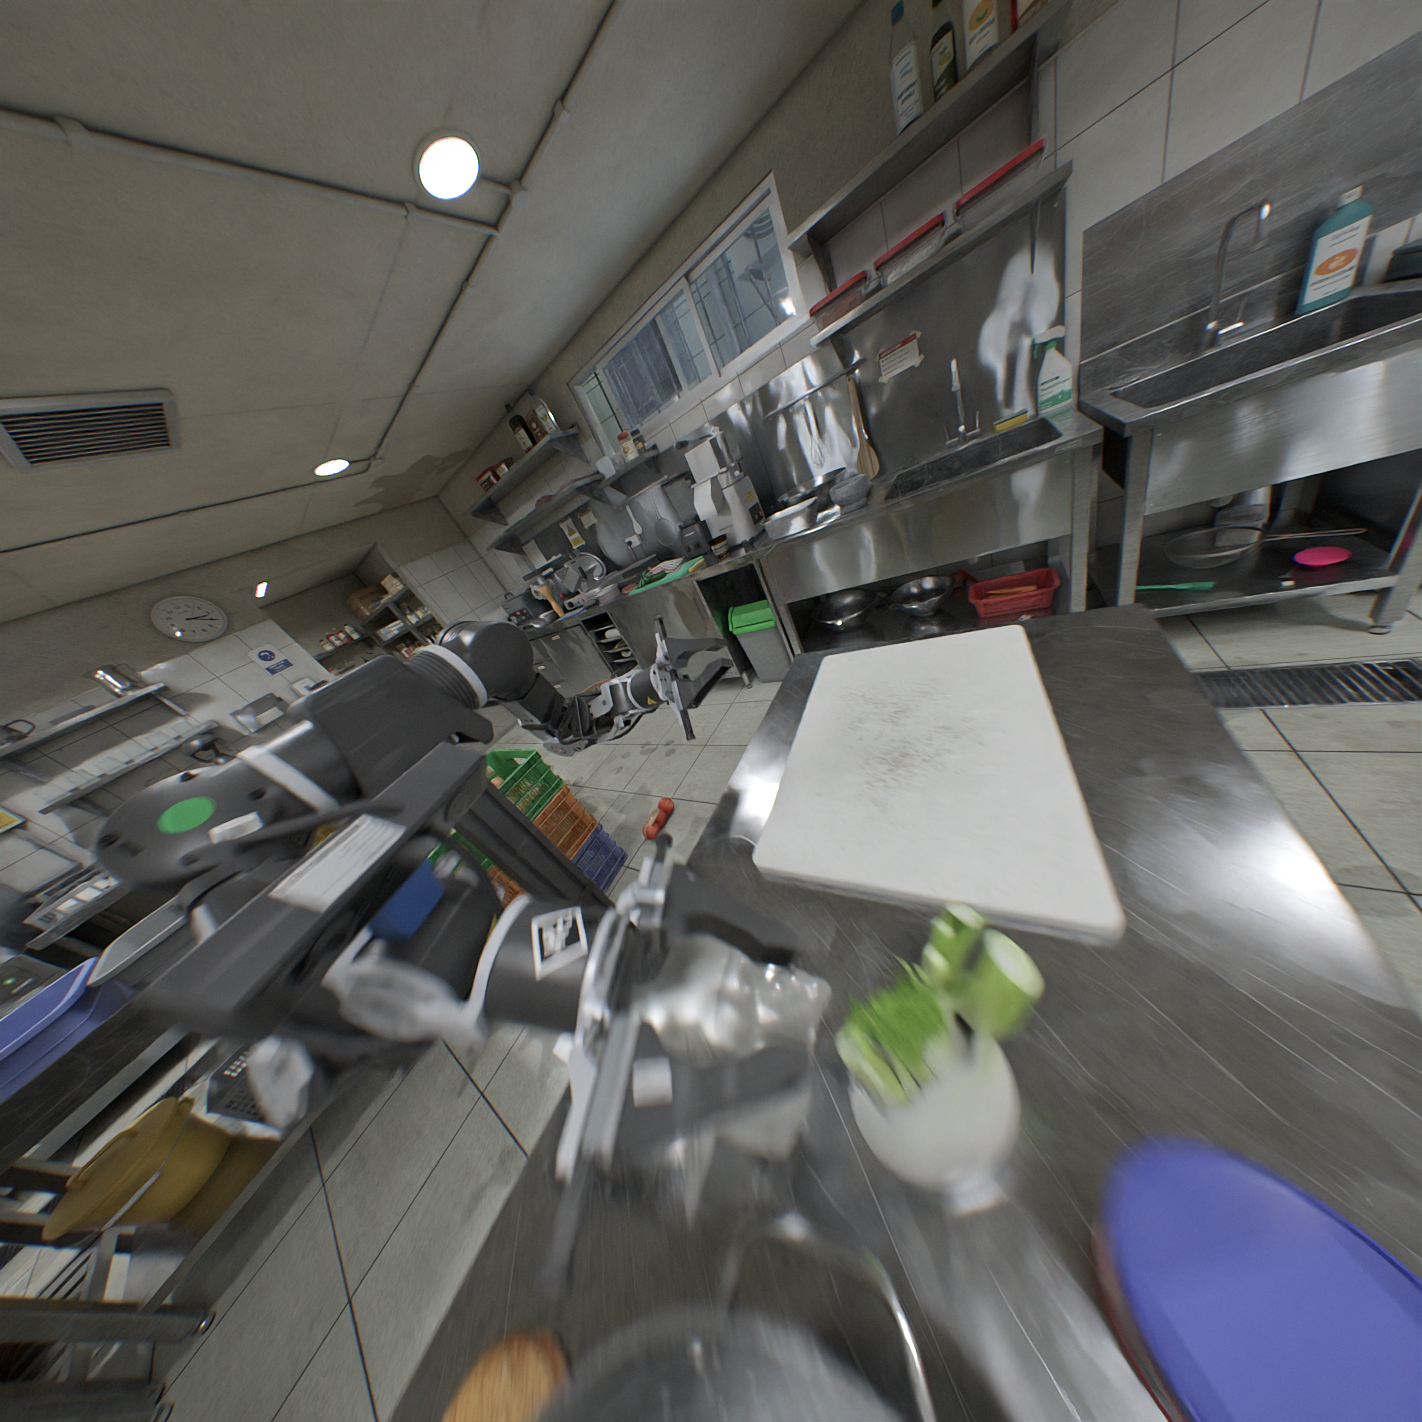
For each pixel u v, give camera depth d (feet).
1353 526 4.167
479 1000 0.572
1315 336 3.837
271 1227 3.785
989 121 4.137
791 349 6.055
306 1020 0.659
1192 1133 0.662
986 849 1.120
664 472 8.240
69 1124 5.651
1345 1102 0.627
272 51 2.392
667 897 0.735
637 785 7.223
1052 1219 0.655
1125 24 3.546
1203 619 4.744
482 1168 3.417
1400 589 3.499
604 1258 0.839
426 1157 3.685
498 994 0.572
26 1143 2.761
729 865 1.525
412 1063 0.712
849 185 4.268
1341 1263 0.364
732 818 1.721
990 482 4.321
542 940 0.605
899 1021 0.571
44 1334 2.795
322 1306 3.133
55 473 4.424
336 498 8.744
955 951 0.625
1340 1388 0.328
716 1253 0.779
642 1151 0.506
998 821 1.168
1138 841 1.020
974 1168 0.650
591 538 10.334
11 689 6.711
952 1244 0.676
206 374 4.221
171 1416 2.996
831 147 4.704
